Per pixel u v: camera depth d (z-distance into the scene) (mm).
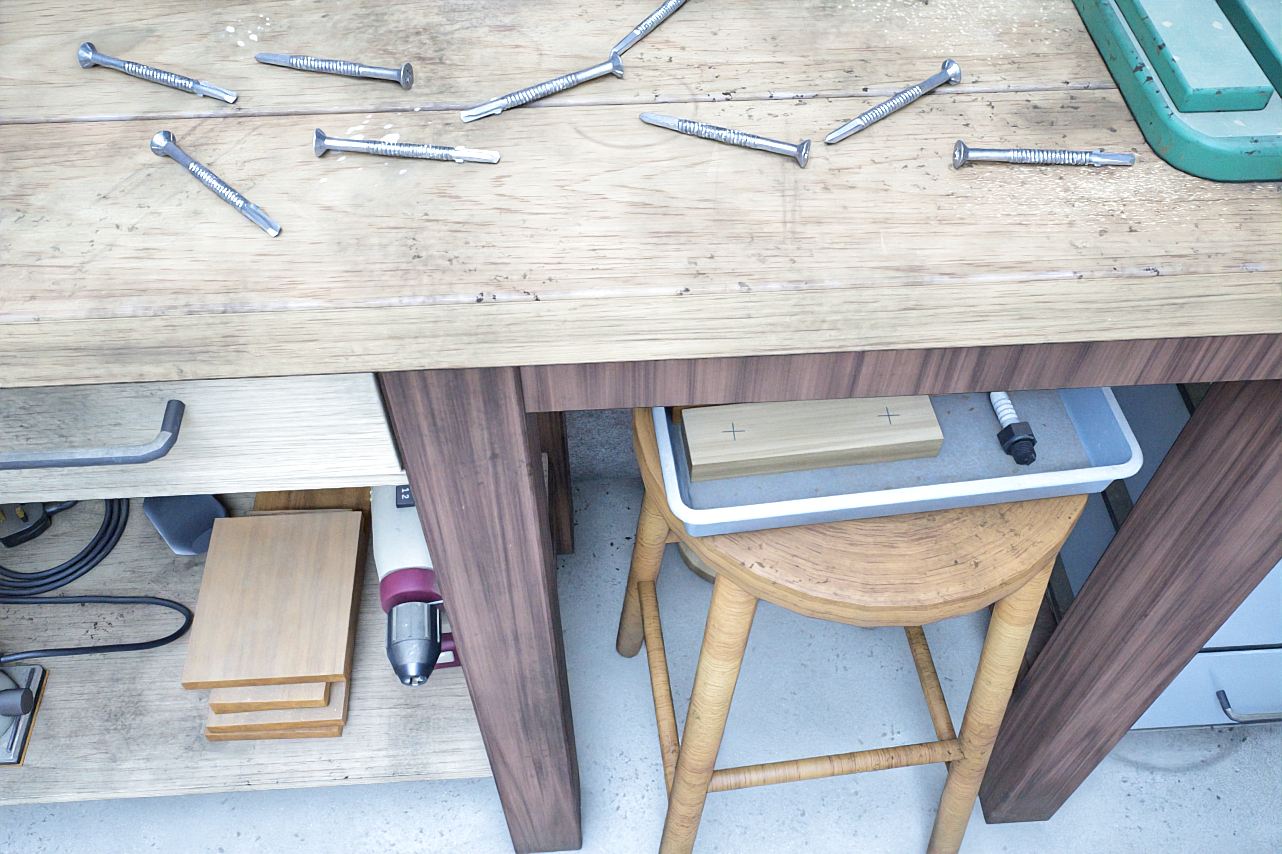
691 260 454
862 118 501
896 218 470
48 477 595
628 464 1433
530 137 501
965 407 735
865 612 654
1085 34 554
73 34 547
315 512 1091
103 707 1028
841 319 463
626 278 447
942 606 655
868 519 685
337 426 577
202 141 498
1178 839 1177
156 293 439
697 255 455
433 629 858
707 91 523
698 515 639
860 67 536
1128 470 661
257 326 444
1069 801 1201
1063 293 459
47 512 1141
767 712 1260
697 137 502
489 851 1163
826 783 1211
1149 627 828
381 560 884
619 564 1377
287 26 553
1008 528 682
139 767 994
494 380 556
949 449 714
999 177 487
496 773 976
